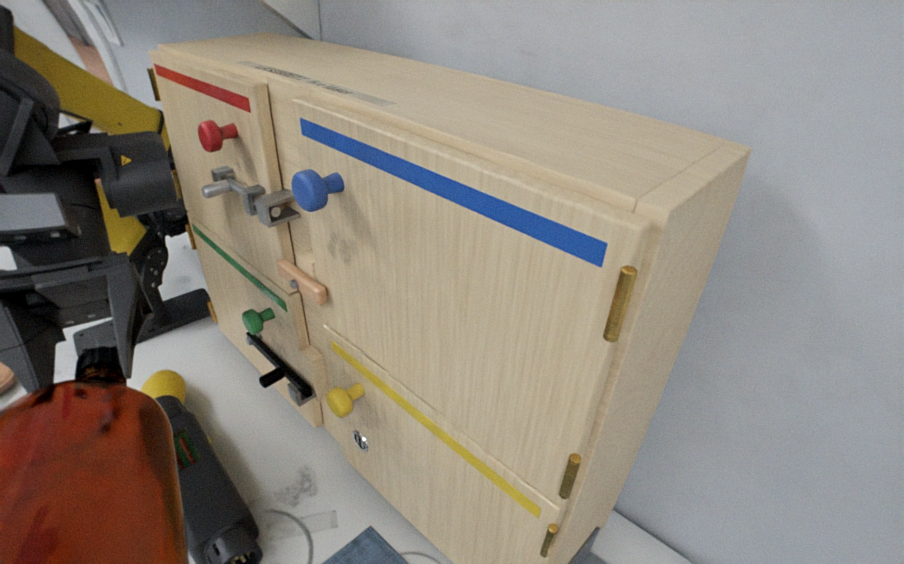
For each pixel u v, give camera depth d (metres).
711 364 0.375
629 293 0.192
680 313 0.292
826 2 0.245
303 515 0.479
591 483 0.306
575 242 0.203
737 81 0.285
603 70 0.344
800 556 0.382
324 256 0.368
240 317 0.588
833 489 0.341
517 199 0.216
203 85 0.405
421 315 0.308
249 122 0.369
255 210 0.396
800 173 0.280
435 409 0.349
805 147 0.273
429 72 0.378
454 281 0.271
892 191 0.255
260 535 0.455
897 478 0.313
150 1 0.862
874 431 0.308
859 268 0.277
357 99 0.297
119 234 0.593
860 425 0.311
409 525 0.478
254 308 0.536
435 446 0.365
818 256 0.290
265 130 0.366
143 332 0.669
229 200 0.462
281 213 0.394
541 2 0.354
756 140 0.291
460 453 0.342
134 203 0.400
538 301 0.232
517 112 0.291
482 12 0.392
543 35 0.364
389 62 0.406
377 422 0.423
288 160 0.376
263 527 0.463
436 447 0.365
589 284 0.207
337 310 0.390
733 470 0.395
